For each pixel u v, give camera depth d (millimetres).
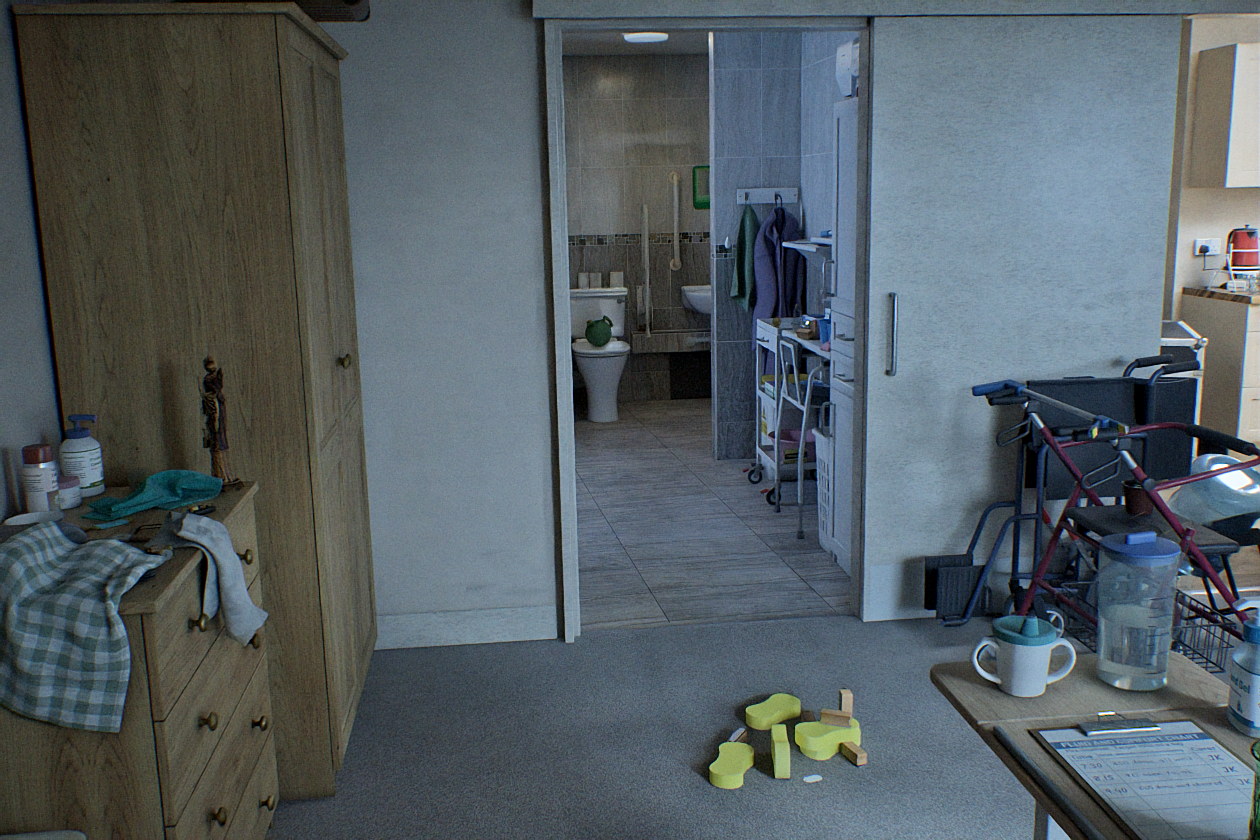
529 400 3746
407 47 3501
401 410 3707
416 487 3760
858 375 3903
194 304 2639
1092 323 3853
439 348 3683
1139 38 3688
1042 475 3600
